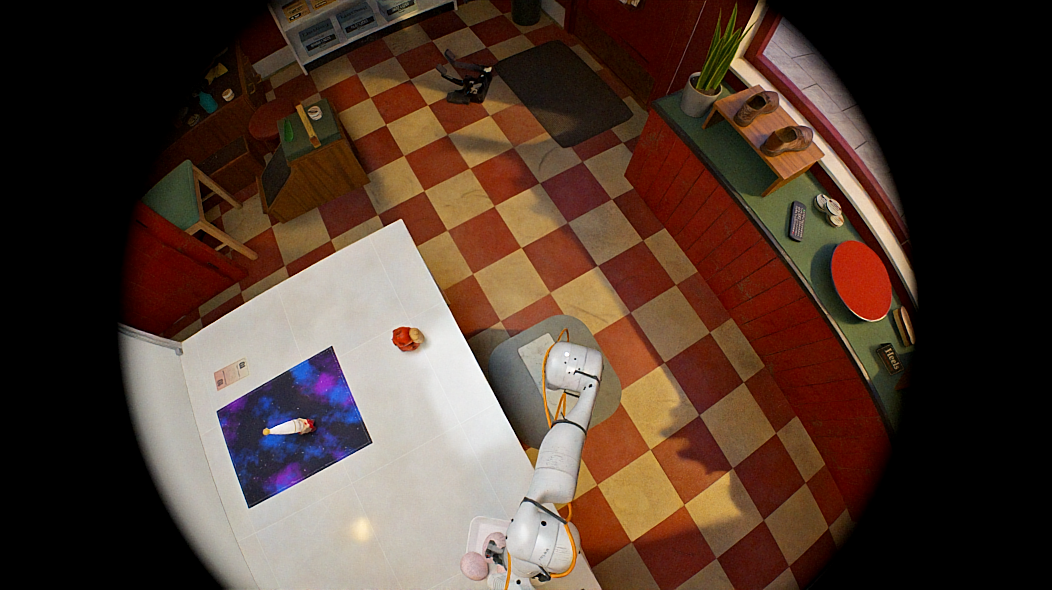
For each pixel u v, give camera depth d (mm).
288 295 1012
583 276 1828
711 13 1367
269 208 1796
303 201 1872
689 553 1463
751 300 1565
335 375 946
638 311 1774
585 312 1775
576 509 1528
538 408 1360
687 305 1780
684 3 1455
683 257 1852
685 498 1530
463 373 946
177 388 896
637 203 1944
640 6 1707
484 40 2328
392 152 2059
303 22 1941
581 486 1555
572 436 558
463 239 1893
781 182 1247
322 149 1625
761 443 1588
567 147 2051
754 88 1317
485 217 1928
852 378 1211
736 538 1473
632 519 1512
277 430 786
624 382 1678
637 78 2039
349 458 888
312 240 1905
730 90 1489
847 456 1377
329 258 1043
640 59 1929
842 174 1283
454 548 828
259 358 961
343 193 1972
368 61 2294
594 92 2167
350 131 2114
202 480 825
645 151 1713
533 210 1937
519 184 1983
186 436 847
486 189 1977
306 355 963
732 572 1430
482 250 1874
